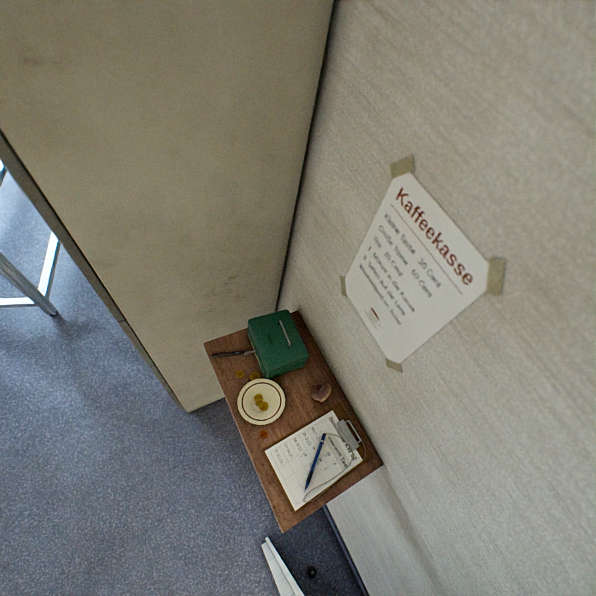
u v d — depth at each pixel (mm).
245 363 821
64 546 1238
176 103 417
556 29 244
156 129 431
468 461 505
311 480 720
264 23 391
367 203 509
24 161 390
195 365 1151
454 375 469
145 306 734
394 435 690
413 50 351
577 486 356
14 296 1651
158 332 852
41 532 1241
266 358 758
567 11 235
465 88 317
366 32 397
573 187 267
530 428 384
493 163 318
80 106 372
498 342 384
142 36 347
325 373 865
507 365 383
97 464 1391
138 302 710
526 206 305
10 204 1907
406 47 357
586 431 326
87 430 1443
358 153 487
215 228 639
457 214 374
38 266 1763
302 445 753
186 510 1391
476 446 477
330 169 564
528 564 464
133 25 337
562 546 401
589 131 247
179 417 1570
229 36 385
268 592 1325
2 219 1846
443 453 556
